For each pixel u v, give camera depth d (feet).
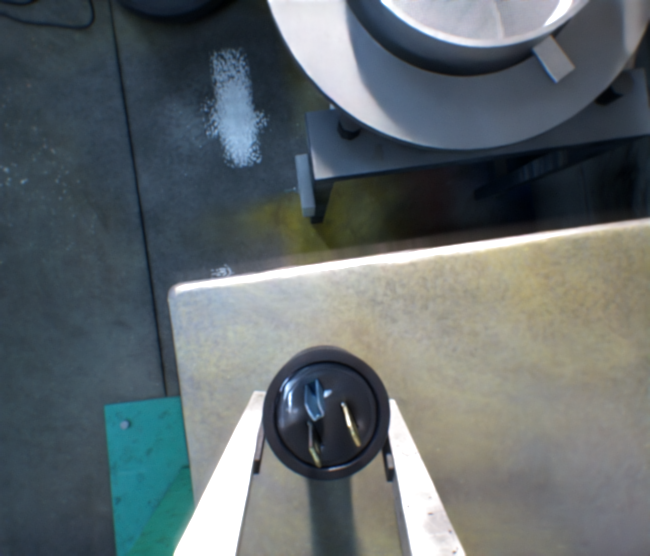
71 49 3.512
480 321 0.641
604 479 0.647
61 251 3.508
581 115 1.887
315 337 0.632
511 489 0.642
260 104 3.566
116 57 3.524
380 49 1.691
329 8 1.683
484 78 1.706
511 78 1.710
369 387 0.463
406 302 0.637
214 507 0.392
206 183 3.550
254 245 3.565
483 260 0.641
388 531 0.636
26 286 3.499
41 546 3.504
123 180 3.526
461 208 3.628
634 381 0.649
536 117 1.713
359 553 0.634
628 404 0.649
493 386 0.641
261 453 0.466
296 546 0.631
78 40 3.514
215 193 3.553
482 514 0.641
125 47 3.527
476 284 0.640
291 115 3.576
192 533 0.368
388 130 1.692
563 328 0.645
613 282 0.648
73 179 3.512
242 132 3.561
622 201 2.658
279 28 1.679
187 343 0.625
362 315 0.634
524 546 0.643
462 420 0.640
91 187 3.517
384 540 0.635
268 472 0.629
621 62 1.725
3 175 3.492
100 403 3.520
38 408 3.502
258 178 3.566
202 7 3.294
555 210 3.350
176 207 3.541
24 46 3.498
